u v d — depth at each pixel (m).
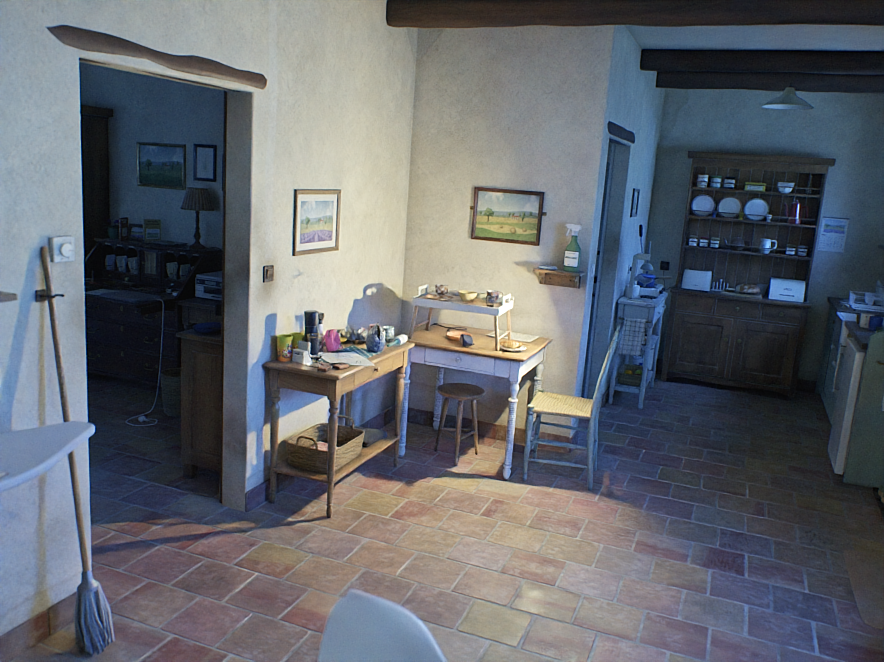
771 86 6.177
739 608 3.305
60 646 2.738
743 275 7.117
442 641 2.924
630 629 3.091
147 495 3.992
